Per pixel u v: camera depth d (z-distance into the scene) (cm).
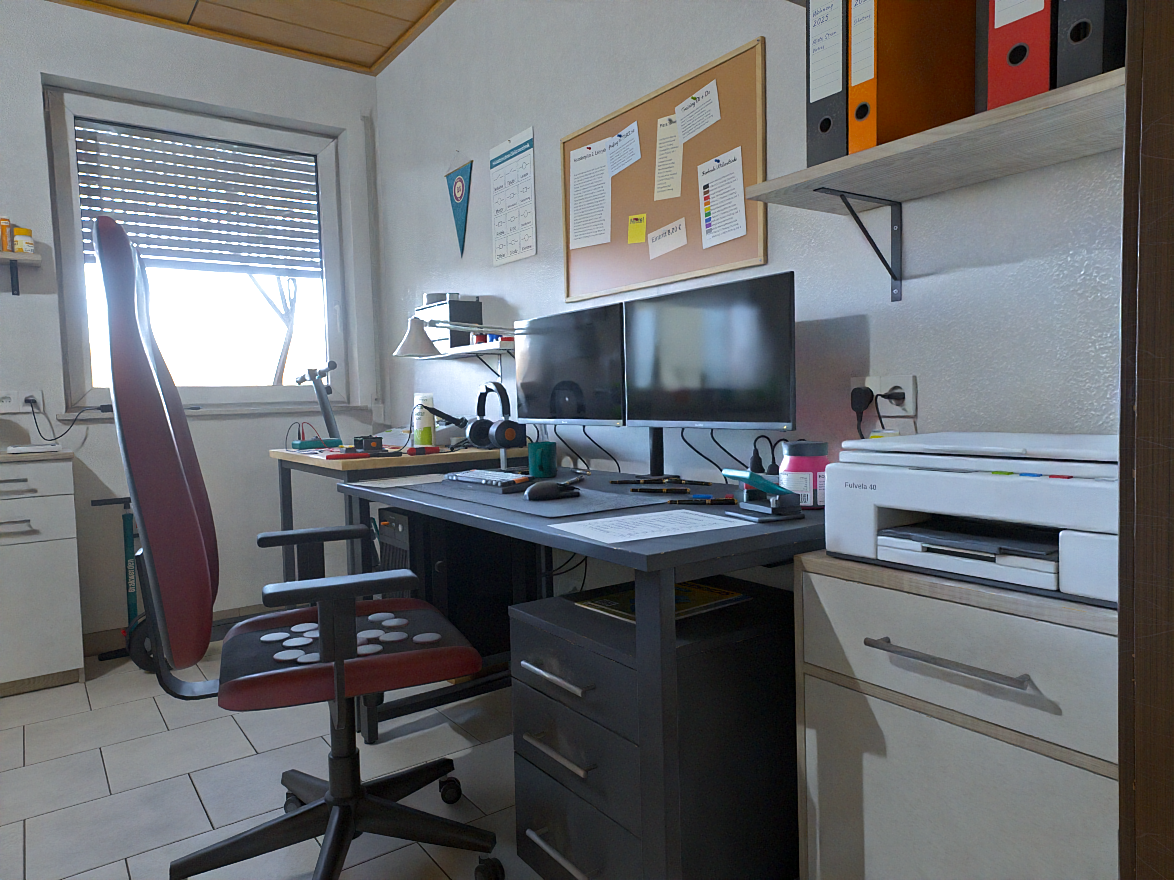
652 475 209.9
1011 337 140.6
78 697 268.5
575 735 137.5
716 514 146.4
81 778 210.0
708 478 204.5
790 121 177.3
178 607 130.9
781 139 179.6
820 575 123.8
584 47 238.3
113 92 318.8
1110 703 91.7
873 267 162.1
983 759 104.2
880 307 161.3
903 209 156.1
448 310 291.8
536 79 260.6
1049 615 96.4
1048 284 135.2
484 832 158.6
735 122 189.6
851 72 130.1
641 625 118.8
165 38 322.0
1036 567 98.7
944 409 151.3
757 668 137.7
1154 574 68.4
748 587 163.9
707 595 155.3
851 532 120.6
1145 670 69.3
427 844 173.1
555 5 249.5
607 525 136.9
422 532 204.8
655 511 152.2
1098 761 93.1
